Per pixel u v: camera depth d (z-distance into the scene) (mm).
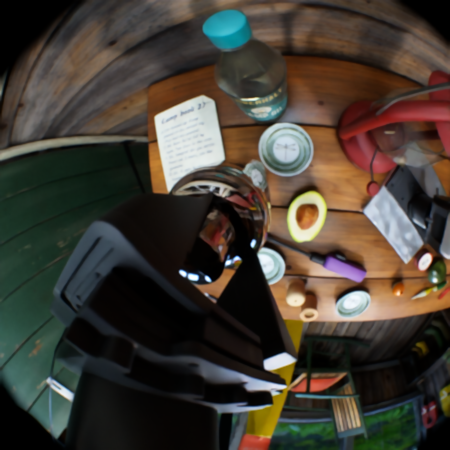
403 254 280
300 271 378
